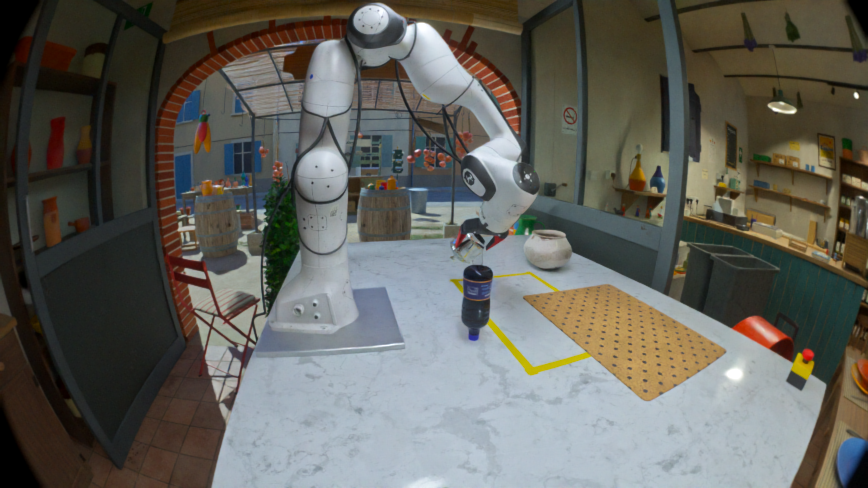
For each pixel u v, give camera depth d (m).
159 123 1.411
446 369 0.571
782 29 0.890
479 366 0.581
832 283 0.850
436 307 0.833
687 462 0.281
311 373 0.528
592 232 1.435
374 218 3.856
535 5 1.722
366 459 0.354
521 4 1.698
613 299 0.868
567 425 0.415
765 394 0.338
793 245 1.292
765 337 0.724
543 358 0.602
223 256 3.933
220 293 1.664
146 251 1.367
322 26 1.592
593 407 0.447
